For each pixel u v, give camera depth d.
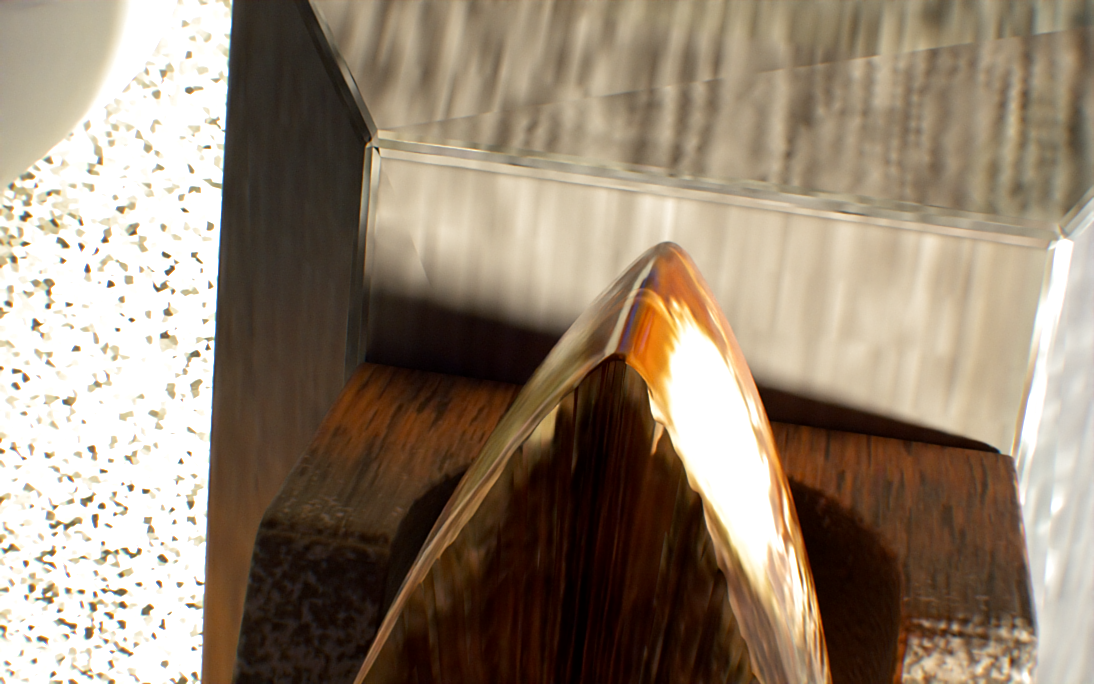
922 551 0.124
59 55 0.201
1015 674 0.115
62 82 0.205
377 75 0.140
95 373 0.261
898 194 0.136
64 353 0.260
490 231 0.139
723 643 0.072
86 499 0.269
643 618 0.076
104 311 0.258
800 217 0.136
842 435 0.139
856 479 0.133
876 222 0.136
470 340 0.142
